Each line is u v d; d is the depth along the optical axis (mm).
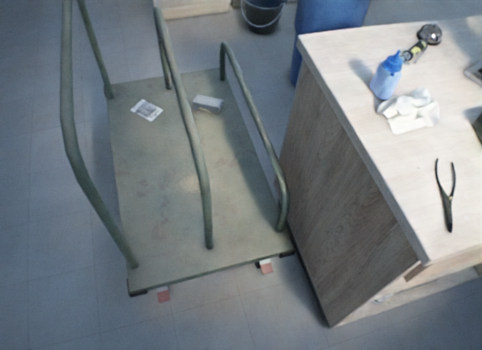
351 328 1522
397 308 1573
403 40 1121
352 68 1031
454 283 1520
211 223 1233
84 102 2176
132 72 2337
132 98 1853
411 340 1499
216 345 1467
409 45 1108
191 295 1572
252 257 1407
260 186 1589
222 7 2709
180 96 1170
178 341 1469
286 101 2246
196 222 1481
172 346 1458
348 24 1816
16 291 1546
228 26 2648
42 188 1837
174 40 2534
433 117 917
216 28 2629
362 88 987
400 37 1129
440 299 1599
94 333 1471
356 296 1132
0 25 2594
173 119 1786
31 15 2672
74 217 1755
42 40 2501
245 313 1540
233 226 1477
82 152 1971
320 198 1243
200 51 2478
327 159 1124
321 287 1426
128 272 1357
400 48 1096
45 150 1969
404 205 787
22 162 1921
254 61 2443
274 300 1574
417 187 814
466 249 740
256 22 2518
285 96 2270
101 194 1831
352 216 1045
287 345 1477
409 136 898
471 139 903
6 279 1573
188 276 1357
